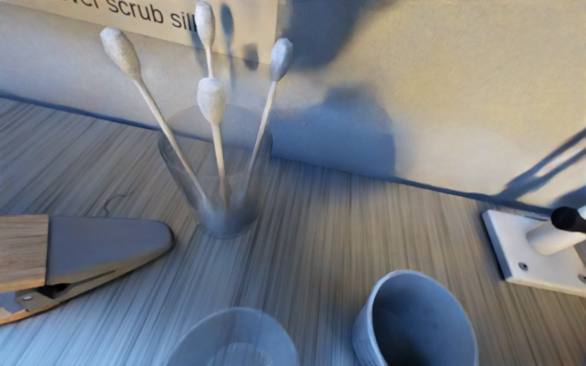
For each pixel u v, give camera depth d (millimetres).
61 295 149
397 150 251
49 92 250
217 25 181
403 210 249
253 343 162
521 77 184
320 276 195
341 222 228
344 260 207
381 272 206
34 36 207
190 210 210
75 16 188
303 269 196
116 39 96
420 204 258
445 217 253
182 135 272
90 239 155
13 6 190
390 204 251
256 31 180
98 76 228
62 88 244
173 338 156
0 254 128
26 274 128
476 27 164
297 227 217
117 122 270
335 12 168
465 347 136
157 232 181
